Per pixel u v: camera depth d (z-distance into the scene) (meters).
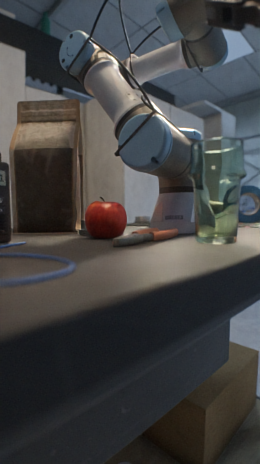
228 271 0.197
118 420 0.291
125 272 0.173
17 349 0.089
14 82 2.129
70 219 0.527
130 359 0.128
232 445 0.700
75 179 0.521
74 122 0.545
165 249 0.282
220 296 0.190
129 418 0.303
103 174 2.453
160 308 0.142
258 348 1.599
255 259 0.233
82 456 0.257
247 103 7.981
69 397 0.104
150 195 2.489
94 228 0.394
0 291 0.132
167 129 0.382
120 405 0.292
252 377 0.809
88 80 0.468
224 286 0.193
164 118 0.406
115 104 0.441
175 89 7.665
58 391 0.101
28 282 0.147
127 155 0.411
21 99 2.180
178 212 0.498
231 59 6.119
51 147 0.514
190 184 0.507
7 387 0.087
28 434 0.129
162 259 0.221
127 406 0.300
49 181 0.514
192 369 0.395
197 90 7.639
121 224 0.397
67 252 0.267
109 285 0.142
